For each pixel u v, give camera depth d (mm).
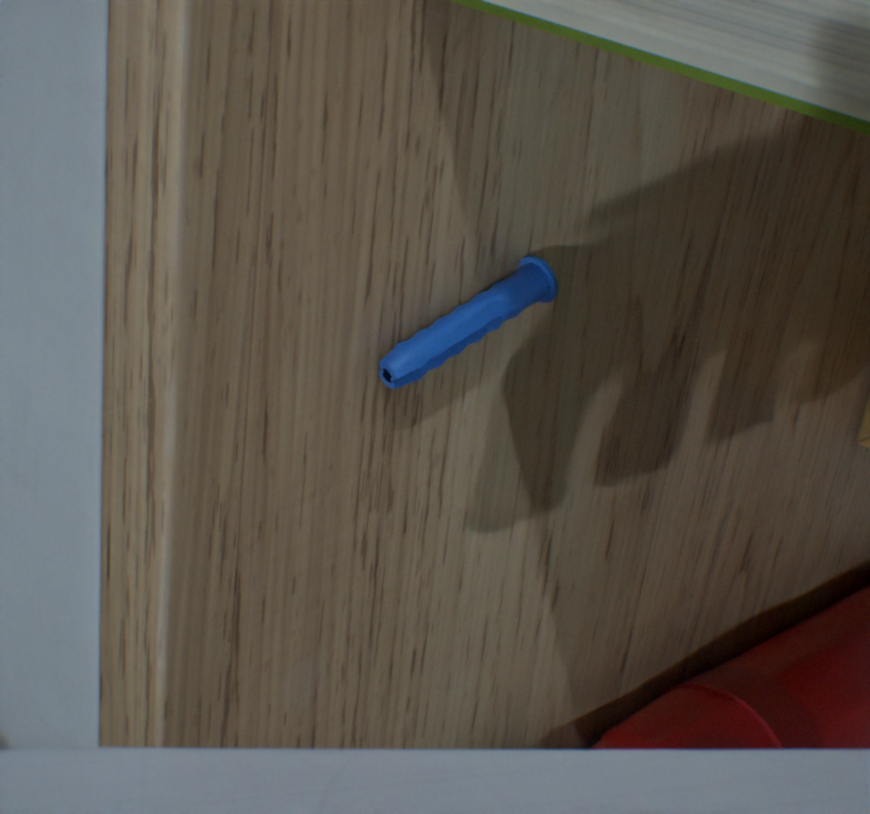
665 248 324
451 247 272
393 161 251
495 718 355
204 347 238
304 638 288
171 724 270
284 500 267
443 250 270
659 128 304
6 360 286
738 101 321
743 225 344
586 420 329
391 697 319
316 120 235
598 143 291
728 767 103
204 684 272
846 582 488
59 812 97
